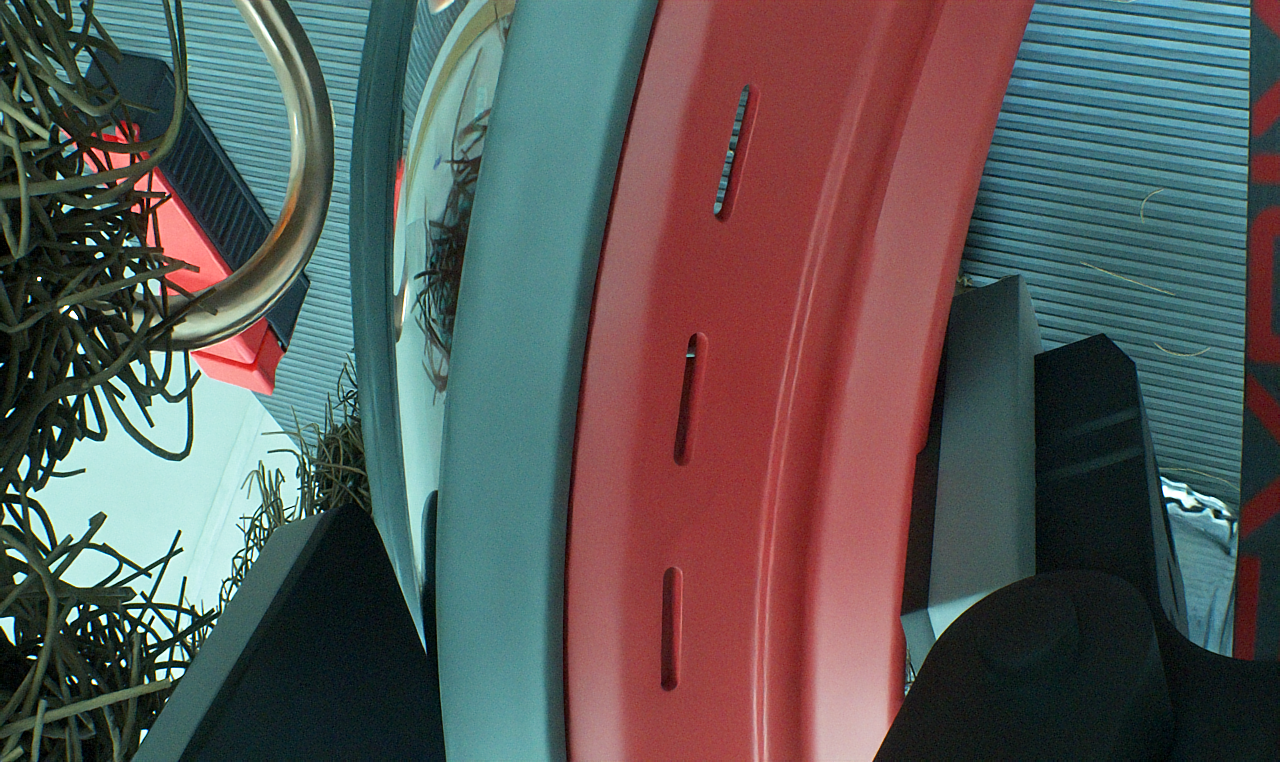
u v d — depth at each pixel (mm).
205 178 587
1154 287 444
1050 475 105
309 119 379
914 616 91
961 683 82
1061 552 98
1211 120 384
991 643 81
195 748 114
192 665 125
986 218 449
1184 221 417
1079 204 429
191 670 124
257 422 1885
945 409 108
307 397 759
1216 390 471
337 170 572
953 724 80
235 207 604
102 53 565
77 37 165
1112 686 77
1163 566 98
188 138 573
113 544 1893
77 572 1894
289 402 774
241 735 118
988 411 105
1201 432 492
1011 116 411
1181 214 415
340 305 662
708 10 99
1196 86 377
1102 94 392
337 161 567
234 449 1873
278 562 133
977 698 81
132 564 177
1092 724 76
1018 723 78
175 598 1836
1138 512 97
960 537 95
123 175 133
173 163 568
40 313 141
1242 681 82
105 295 150
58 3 129
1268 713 80
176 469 1905
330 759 128
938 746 79
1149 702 78
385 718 137
